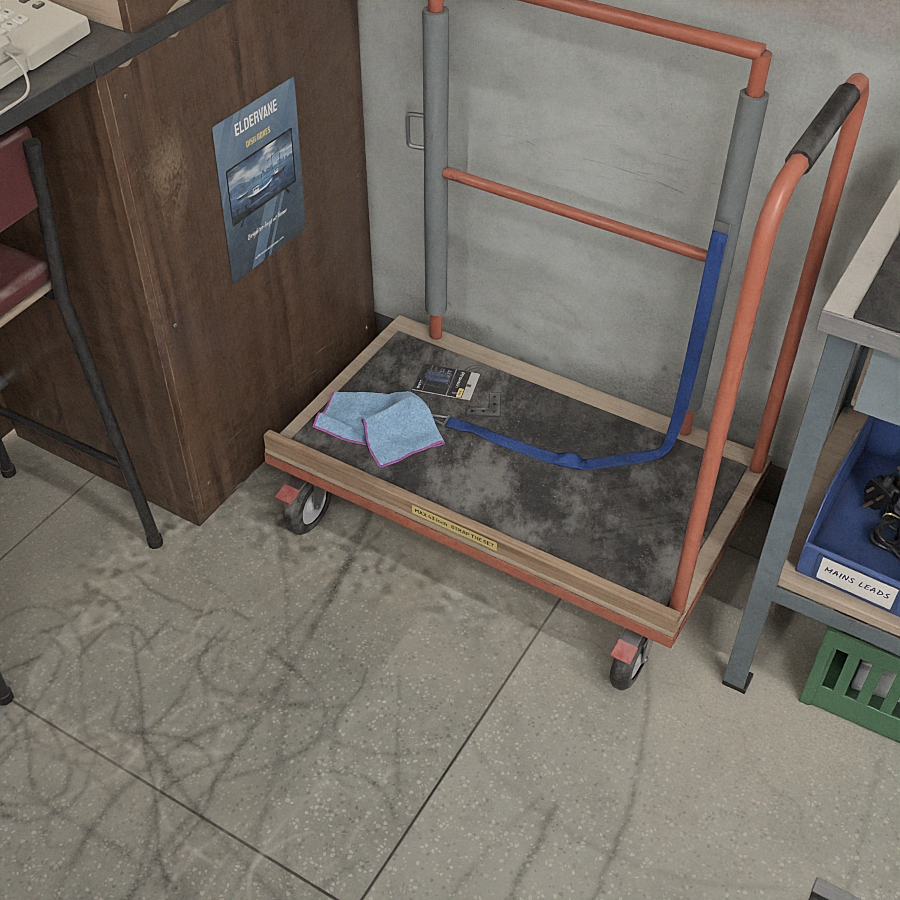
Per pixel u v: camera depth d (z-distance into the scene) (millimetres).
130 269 1729
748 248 1856
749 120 1597
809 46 1601
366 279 2342
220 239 1863
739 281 1904
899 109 1590
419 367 2158
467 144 2024
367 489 1922
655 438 2024
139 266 1714
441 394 2102
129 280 1749
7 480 2215
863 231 1732
